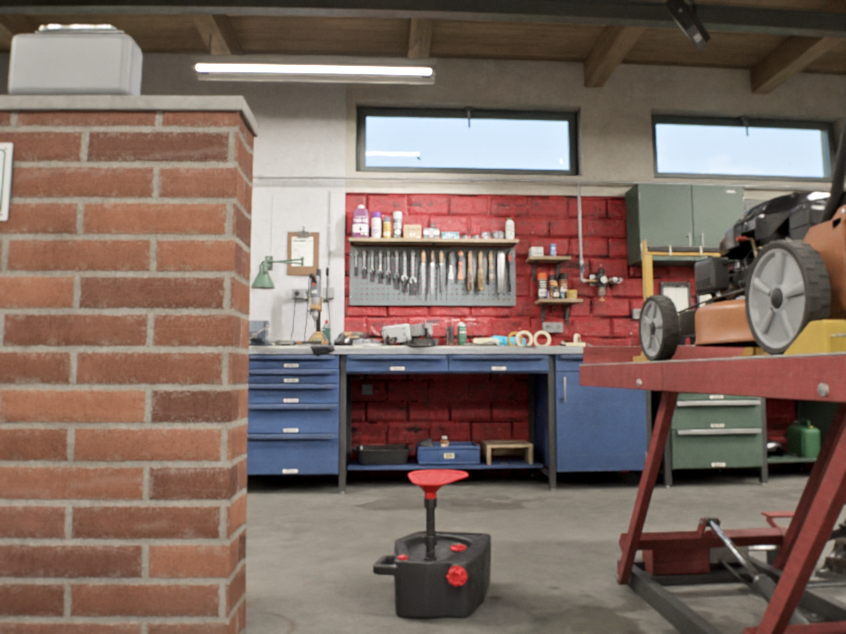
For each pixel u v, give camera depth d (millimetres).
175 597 1264
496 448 4549
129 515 1272
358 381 4757
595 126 5022
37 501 1267
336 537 2967
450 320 4834
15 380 1282
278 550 2741
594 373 2250
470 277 4800
